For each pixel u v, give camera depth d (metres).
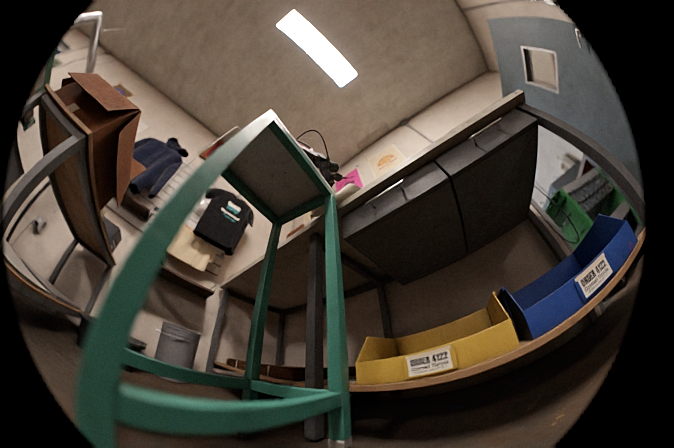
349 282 1.283
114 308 0.073
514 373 0.351
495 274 0.728
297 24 1.306
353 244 0.737
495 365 0.195
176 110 1.836
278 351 1.445
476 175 0.482
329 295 0.450
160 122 1.550
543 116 0.261
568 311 0.127
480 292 0.750
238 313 1.473
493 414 0.174
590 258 0.176
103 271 0.670
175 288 1.124
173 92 1.713
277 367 0.643
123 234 0.908
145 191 1.186
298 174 0.716
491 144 0.413
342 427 0.210
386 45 1.506
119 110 0.294
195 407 0.085
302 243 0.943
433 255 0.826
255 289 1.396
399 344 0.688
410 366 0.340
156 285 1.000
